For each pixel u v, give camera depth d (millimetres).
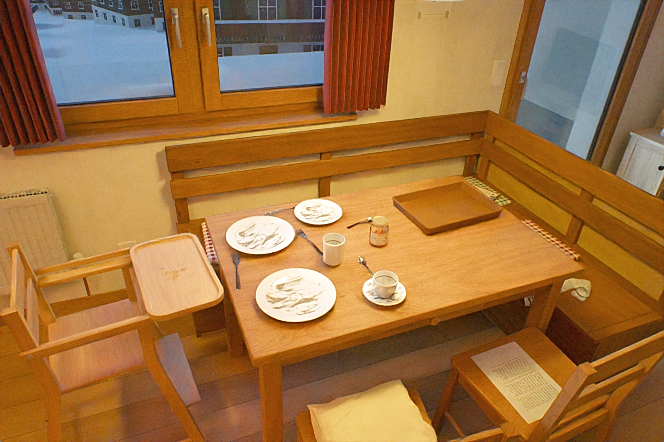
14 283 1367
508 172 2849
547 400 1616
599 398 1632
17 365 2212
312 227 1932
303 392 2150
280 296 1564
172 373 1840
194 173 2407
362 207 2082
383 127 2618
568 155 2362
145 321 1443
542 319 1909
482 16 2581
